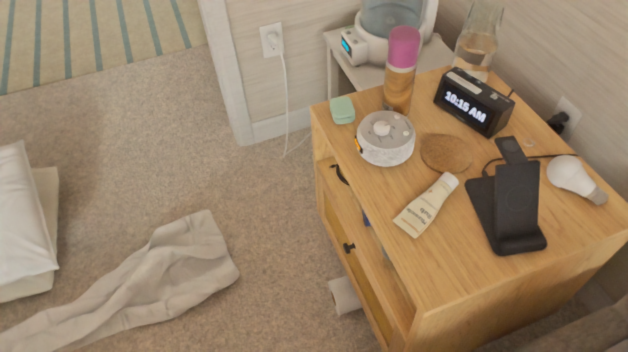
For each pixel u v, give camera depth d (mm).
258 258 1340
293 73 1487
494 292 739
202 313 1240
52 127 1732
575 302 1219
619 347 719
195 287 1226
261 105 1537
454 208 798
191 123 1716
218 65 1354
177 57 1984
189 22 2147
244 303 1253
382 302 909
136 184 1538
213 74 1899
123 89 1860
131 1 2289
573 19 985
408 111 926
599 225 765
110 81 1896
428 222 775
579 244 744
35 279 1250
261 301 1255
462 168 847
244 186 1514
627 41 882
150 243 1358
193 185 1525
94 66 1958
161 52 2004
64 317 1197
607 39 922
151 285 1229
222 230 1407
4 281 1140
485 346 1155
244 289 1280
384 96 902
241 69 1399
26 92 1871
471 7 1306
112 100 1818
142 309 1211
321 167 1089
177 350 1179
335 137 919
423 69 1215
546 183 825
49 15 2235
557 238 753
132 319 1209
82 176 1570
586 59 985
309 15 1348
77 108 1796
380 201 814
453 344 913
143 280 1215
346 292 1169
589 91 1003
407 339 814
